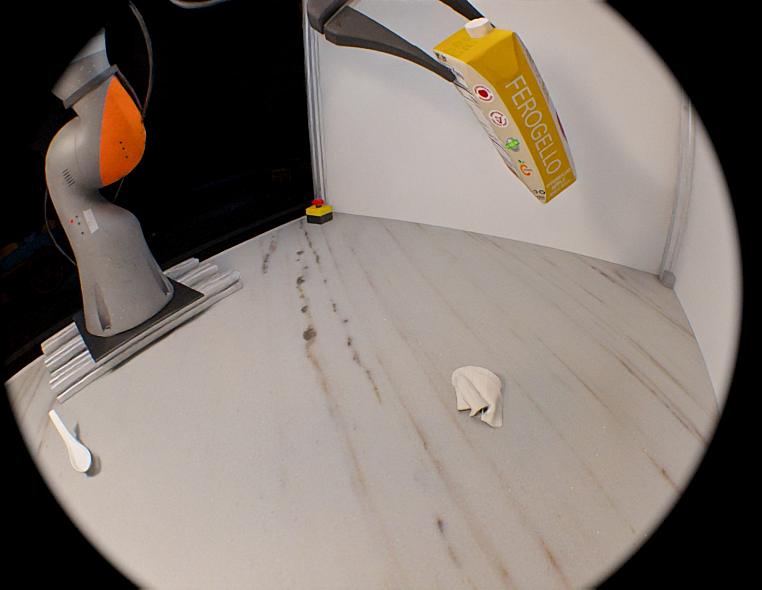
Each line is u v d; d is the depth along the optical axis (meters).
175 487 0.305
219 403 0.441
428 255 0.880
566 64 0.631
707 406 0.302
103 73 0.335
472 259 0.847
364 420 0.416
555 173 0.277
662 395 0.360
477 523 0.270
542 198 0.309
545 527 0.246
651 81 0.497
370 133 1.071
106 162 0.431
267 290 0.749
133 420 0.392
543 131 0.237
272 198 5.769
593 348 0.494
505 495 0.295
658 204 0.648
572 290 0.679
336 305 0.677
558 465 0.314
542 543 0.230
